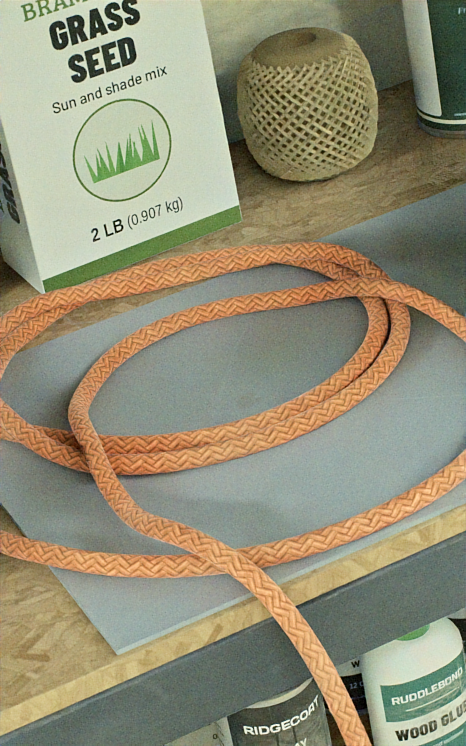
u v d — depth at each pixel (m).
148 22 1.089
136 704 0.832
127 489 0.929
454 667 1.237
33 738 0.815
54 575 0.883
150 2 1.085
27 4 1.051
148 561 0.858
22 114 1.074
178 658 0.835
